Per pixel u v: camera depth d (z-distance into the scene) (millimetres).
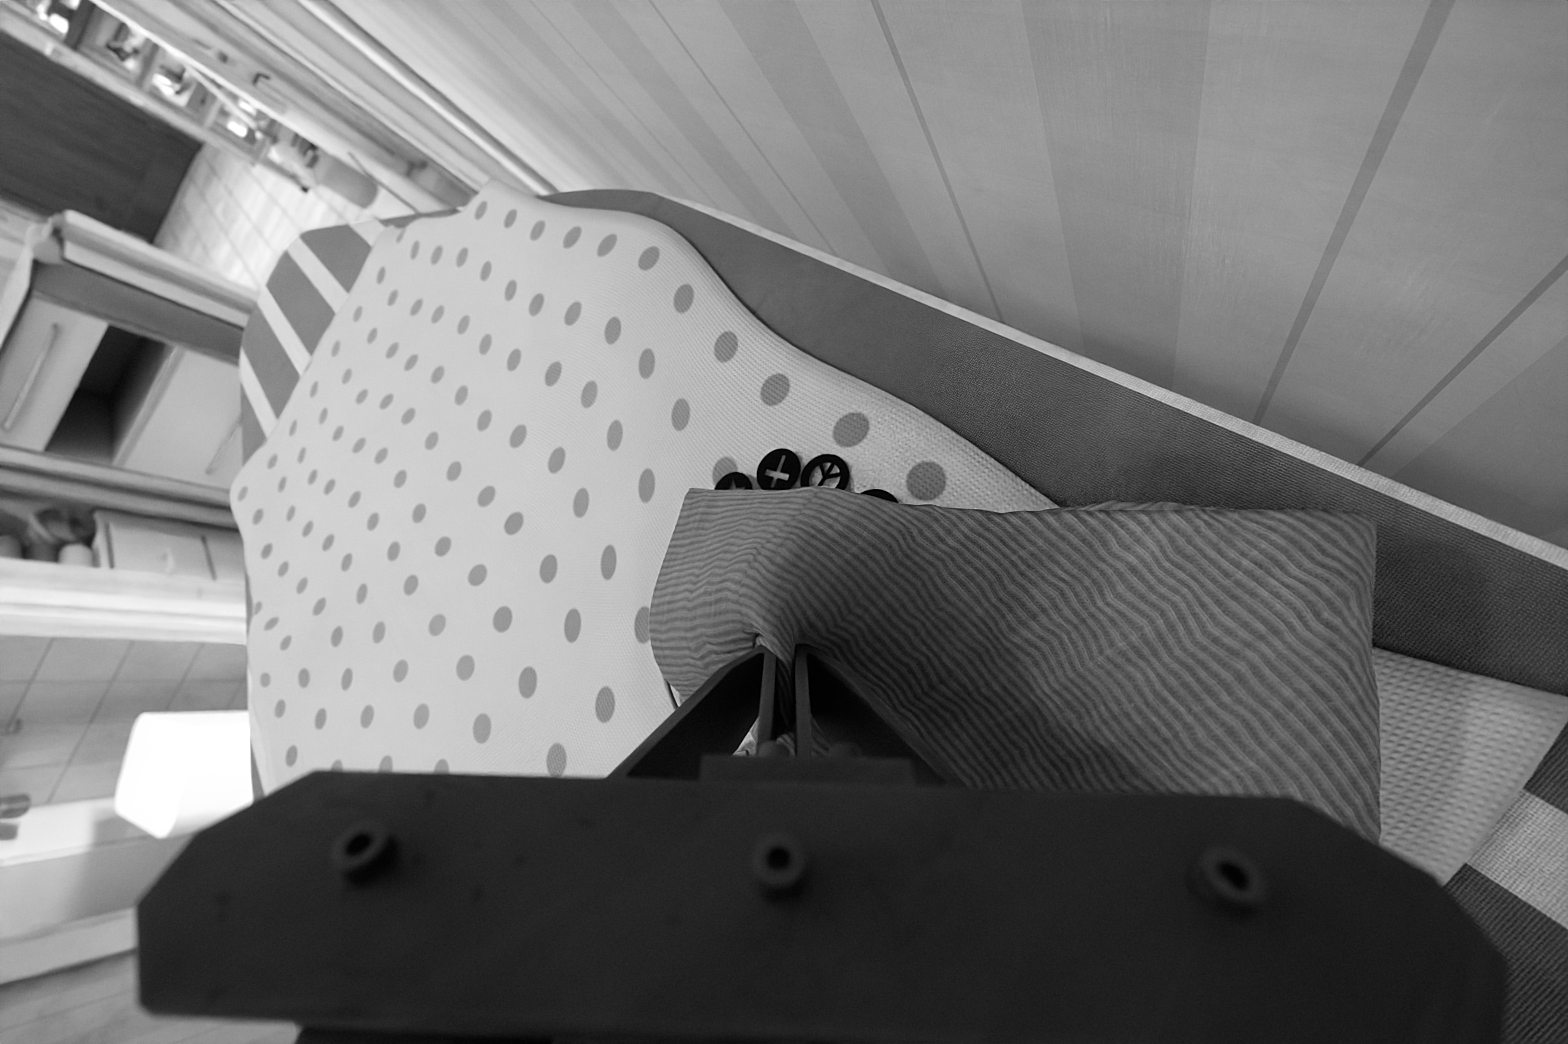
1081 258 195
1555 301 112
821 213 296
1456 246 114
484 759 228
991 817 58
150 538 2015
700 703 111
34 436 1553
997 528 134
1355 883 52
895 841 56
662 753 106
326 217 2982
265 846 57
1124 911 50
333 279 417
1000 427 157
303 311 434
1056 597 129
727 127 271
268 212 3500
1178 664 115
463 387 296
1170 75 118
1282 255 142
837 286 194
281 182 3499
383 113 1343
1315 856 54
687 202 243
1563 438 141
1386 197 114
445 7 363
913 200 227
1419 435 172
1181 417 136
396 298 357
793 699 128
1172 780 113
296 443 384
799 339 197
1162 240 163
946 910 51
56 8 2556
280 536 366
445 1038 70
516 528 250
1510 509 178
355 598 304
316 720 297
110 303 1562
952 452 160
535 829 58
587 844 56
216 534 2237
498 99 505
